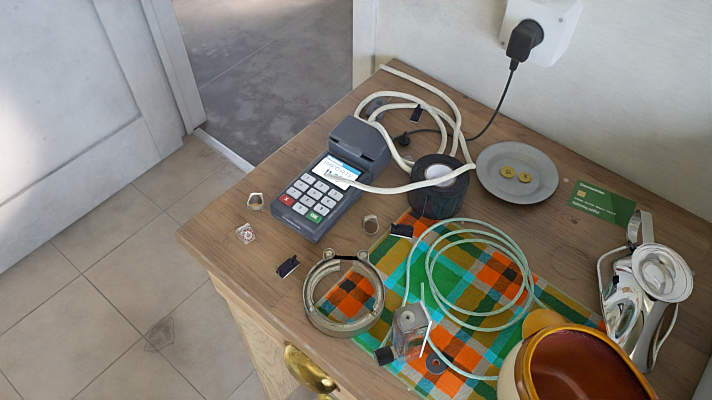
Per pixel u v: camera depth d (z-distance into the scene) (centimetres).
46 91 151.3
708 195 72.1
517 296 65.5
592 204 74.8
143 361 154.2
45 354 155.4
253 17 257.5
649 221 67.8
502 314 64.4
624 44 66.7
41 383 150.3
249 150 204.6
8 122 147.4
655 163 74.4
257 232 71.7
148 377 151.4
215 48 242.8
